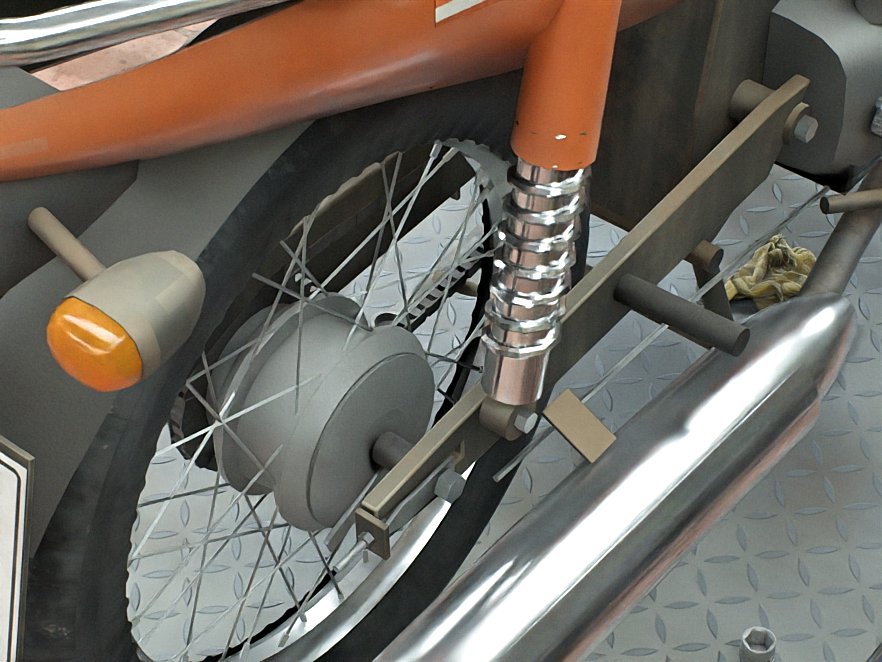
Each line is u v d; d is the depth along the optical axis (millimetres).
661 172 1637
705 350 1910
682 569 1732
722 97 1612
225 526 1777
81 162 988
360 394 1364
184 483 1812
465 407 1392
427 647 1308
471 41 1142
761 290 1938
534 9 1165
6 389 1139
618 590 1380
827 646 1674
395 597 1592
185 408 1404
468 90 1324
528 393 1347
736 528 1761
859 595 1709
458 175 1617
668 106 1605
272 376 1382
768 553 1741
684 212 1526
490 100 1356
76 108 964
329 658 1550
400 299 1968
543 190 1253
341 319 1422
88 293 937
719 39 1561
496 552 1379
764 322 1558
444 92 1300
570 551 1373
